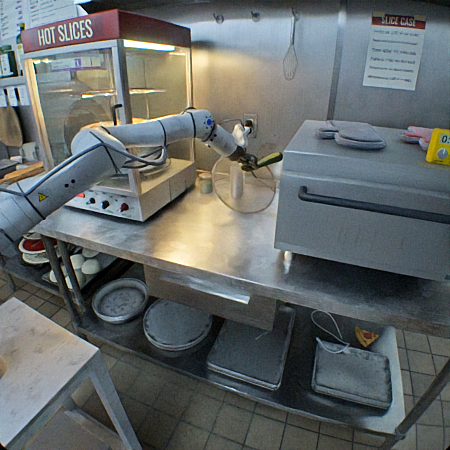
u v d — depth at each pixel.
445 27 0.895
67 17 1.414
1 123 1.930
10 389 0.525
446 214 0.585
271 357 1.222
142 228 1.047
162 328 1.367
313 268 0.841
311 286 0.770
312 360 1.238
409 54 0.987
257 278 0.799
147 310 1.459
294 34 1.107
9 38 1.624
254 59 1.207
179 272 0.876
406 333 1.637
